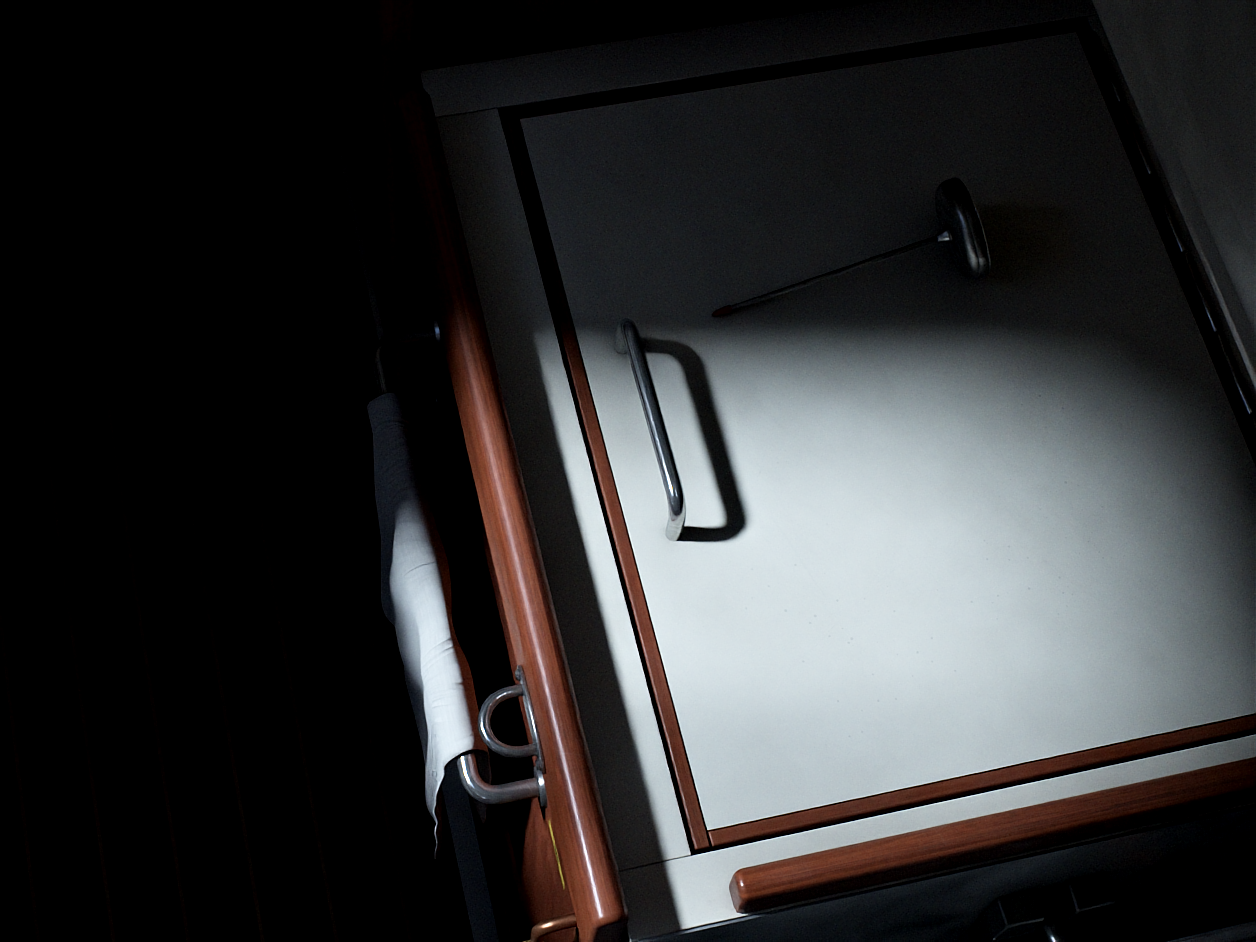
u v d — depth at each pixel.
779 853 0.971
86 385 2.065
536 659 0.980
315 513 2.018
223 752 1.905
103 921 1.830
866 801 0.985
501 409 1.038
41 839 1.859
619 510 1.046
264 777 1.897
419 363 1.451
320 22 2.282
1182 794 0.967
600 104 1.157
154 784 1.888
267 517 2.013
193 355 2.088
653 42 1.178
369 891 1.856
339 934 1.837
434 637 1.235
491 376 1.045
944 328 1.105
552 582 1.026
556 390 1.074
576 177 1.134
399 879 1.862
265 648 1.953
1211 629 1.036
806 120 1.160
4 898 1.834
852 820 0.989
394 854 1.872
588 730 0.993
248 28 2.272
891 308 1.108
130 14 2.271
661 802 0.979
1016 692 1.014
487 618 1.359
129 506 2.009
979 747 1.001
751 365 1.088
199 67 2.245
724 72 1.172
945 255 1.125
